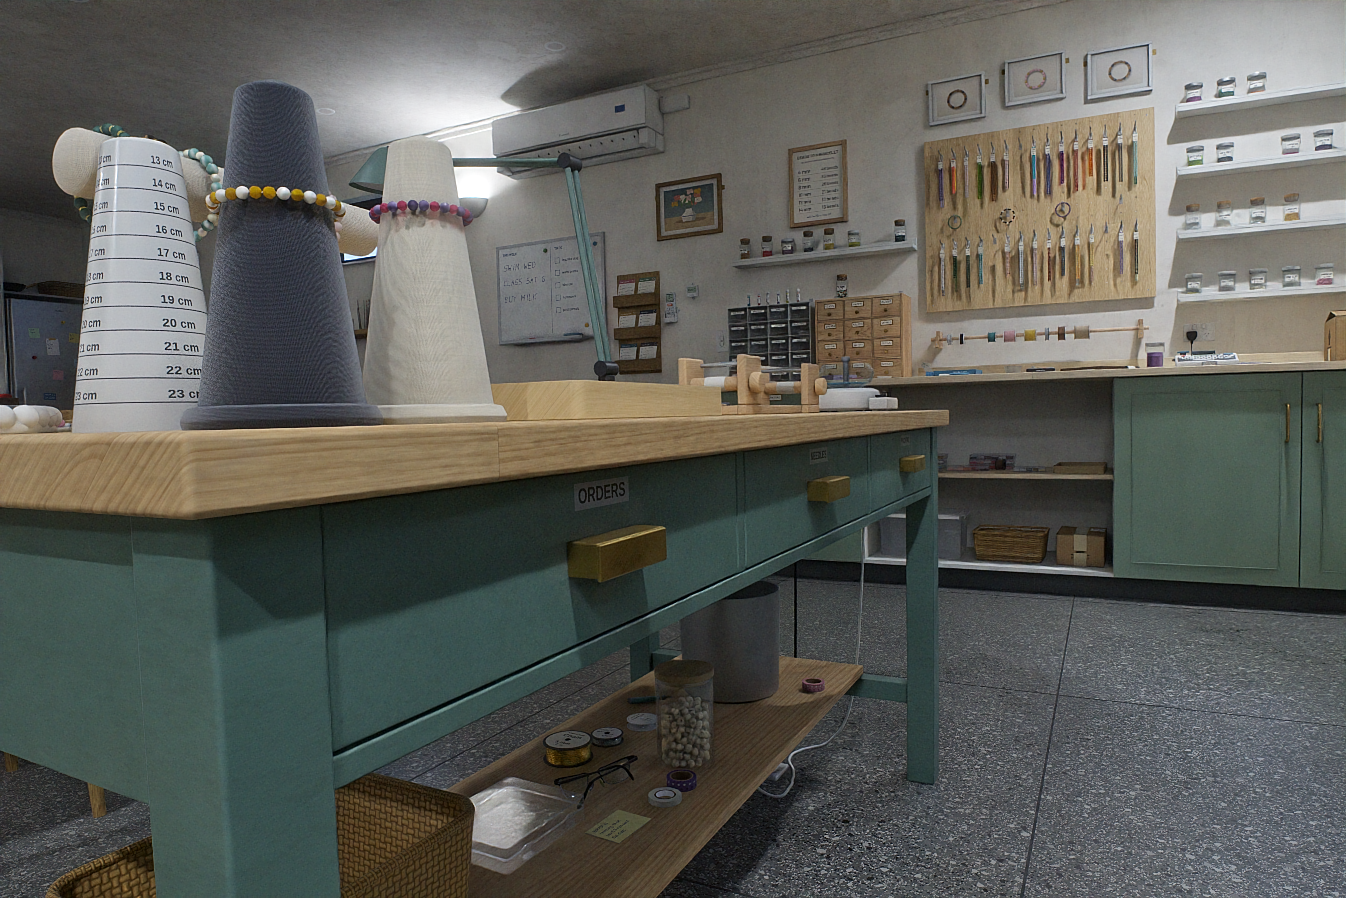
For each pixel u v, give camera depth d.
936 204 3.915
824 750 1.880
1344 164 3.209
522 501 0.503
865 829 1.516
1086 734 1.923
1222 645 2.591
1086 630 2.820
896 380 3.559
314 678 0.366
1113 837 1.454
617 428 0.554
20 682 0.414
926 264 3.951
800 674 1.735
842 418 1.021
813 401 1.282
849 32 4.032
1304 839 1.416
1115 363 3.613
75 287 6.979
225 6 3.596
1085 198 3.622
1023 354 3.799
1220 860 1.364
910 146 3.980
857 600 3.371
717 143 4.438
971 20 3.804
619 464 0.558
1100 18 3.575
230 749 0.329
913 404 4.028
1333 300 3.251
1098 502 3.676
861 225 4.109
